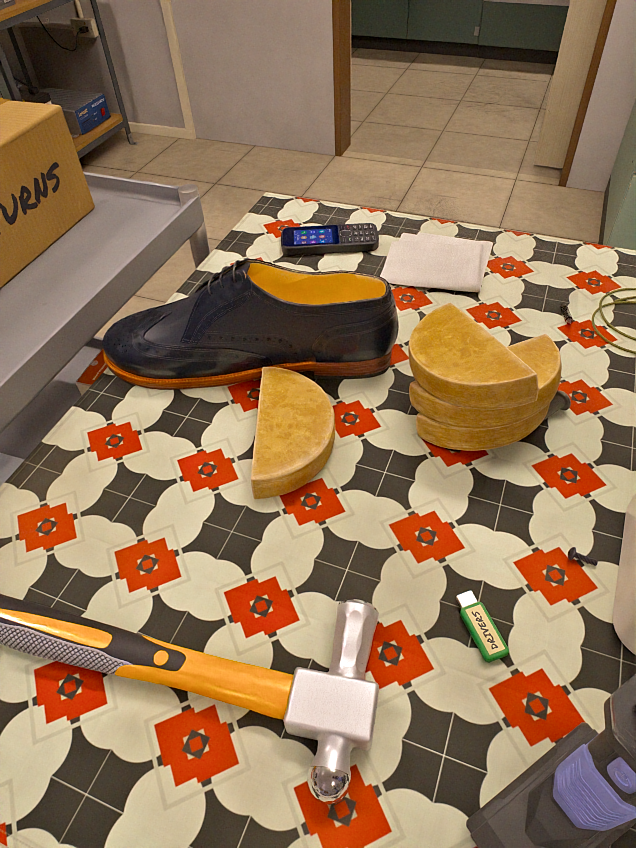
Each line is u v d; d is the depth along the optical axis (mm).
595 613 420
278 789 355
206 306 537
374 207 2313
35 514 497
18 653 417
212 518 488
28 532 485
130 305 1945
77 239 722
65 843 340
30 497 509
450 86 3163
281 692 370
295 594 440
